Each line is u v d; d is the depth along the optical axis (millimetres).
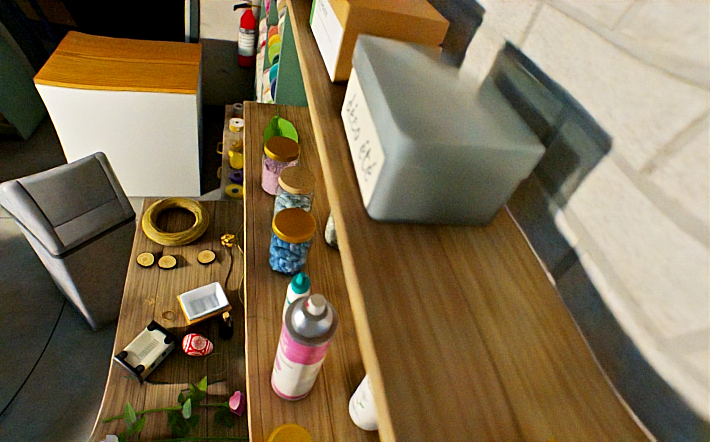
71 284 1502
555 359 303
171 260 1183
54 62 1937
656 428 294
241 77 2999
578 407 276
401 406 250
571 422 267
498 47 484
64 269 1430
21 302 1811
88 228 1431
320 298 447
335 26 523
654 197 293
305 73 553
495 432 250
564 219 384
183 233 1228
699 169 266
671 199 280
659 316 287
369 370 276
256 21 2712
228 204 1412
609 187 333
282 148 817
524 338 311
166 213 1314
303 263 734
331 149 431
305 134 1079
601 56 336
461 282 338
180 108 2086
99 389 1627
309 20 694
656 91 291
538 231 417
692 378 275
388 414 245
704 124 268
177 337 1030
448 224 389
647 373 295
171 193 2500
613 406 284
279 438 493
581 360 308
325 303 445
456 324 306
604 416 276
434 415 250
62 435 1511
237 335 1078
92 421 1547
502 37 479
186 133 2208
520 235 404
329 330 467
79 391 1607
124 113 2018
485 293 336
